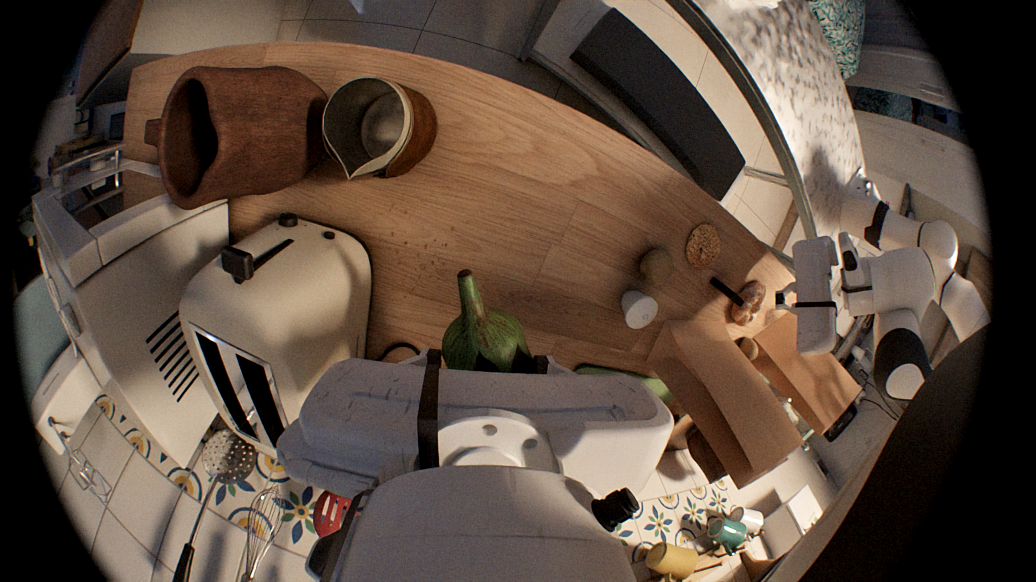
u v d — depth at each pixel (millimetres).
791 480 606
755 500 518
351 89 169
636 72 686
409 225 310
